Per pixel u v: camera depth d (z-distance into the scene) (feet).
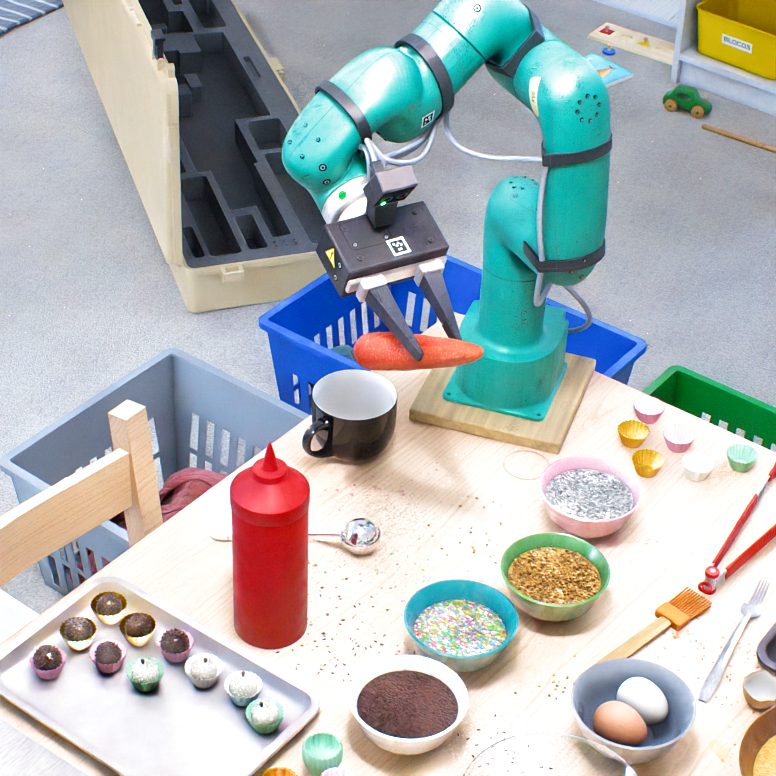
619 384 7.407
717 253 13.039
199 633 6.043
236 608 6.052
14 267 12.522
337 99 5.999
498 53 6.241
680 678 5.772
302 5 16.305
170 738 5.714
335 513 6.671
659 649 6.142
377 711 5.695
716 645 6.165
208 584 6.326
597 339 10.645
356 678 5.739
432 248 6.101
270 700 5.782
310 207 13.023
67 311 12.097
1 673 5.887
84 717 5.769
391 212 6.069
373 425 6.757
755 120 14.813
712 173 14.023
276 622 5.999
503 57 6.267
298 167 6.057
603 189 6.348
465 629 6.041
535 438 6.998
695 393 10.530
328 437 6.806
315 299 10.857
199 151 13.650
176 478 9.906
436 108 6.196
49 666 5.849
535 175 13.863
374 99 5.997
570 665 6.065
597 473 6.711
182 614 6.101
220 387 10.068
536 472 6.914
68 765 5.499
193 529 6.564
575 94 6.073
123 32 12.239
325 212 6.175
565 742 5.774
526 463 6.957
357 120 5.982
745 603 6.339
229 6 15.387
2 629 8.575
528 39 6.191
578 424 7.173
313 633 6.147
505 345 7.021
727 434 7.156
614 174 13.933
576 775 5.658
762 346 12.080
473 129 14.440
